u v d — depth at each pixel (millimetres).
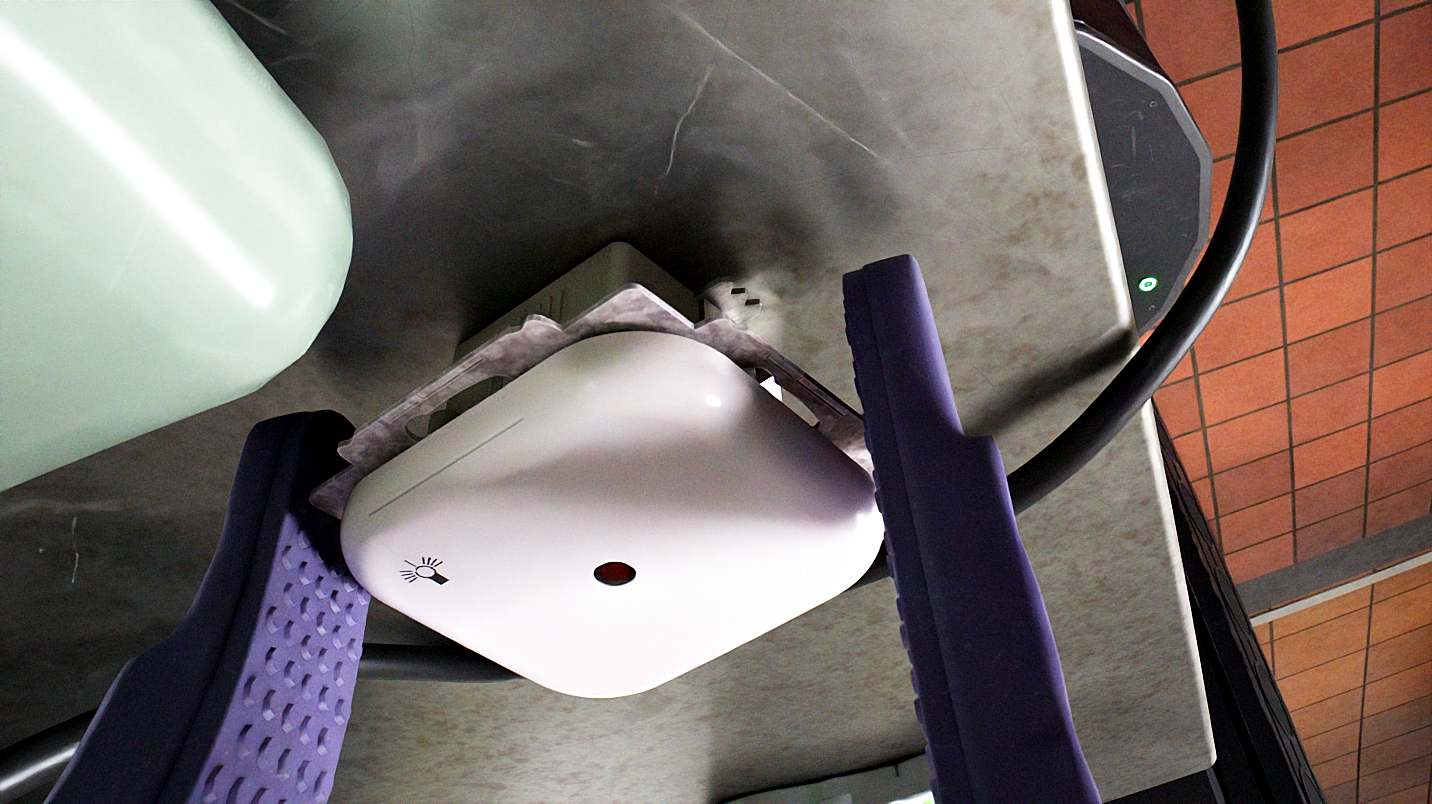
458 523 138
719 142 159
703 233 168
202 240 103
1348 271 1662
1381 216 1603
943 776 105
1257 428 1861
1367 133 1496
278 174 113
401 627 214
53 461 112
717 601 154
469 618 149
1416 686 2756
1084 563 246
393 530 138
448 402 162
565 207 160
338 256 121
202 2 113
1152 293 1210
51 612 191
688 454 137
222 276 105
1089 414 202
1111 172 1092
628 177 159
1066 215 181
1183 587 264
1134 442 221
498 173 154
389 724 235
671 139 157
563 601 150
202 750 119
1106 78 1021
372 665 208
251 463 148
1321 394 1840
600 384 131
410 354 171
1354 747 2936
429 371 174
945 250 180
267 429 153
